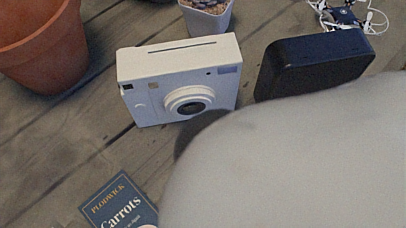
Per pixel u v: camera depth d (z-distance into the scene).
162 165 0.375
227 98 0.366
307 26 0.474
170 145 0.386
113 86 0.427
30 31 0.429
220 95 0.356
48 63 0.345
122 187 0.360
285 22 0.478
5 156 0.379
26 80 0.362
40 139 0.391
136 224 0.339
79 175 0.368
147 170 0.372
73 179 0.366
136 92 0.316
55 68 0.363
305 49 0.296
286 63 0.290
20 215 0.354
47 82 0.380
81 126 0.399
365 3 0.500
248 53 0.450
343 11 0.440
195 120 0.058
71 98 0.419
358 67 0.318
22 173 0.369
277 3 0.497
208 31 0.431
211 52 0.305
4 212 0.346
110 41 0.464
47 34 0.303
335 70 0.313
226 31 0.470
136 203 0.351
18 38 0.418
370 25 0.428
